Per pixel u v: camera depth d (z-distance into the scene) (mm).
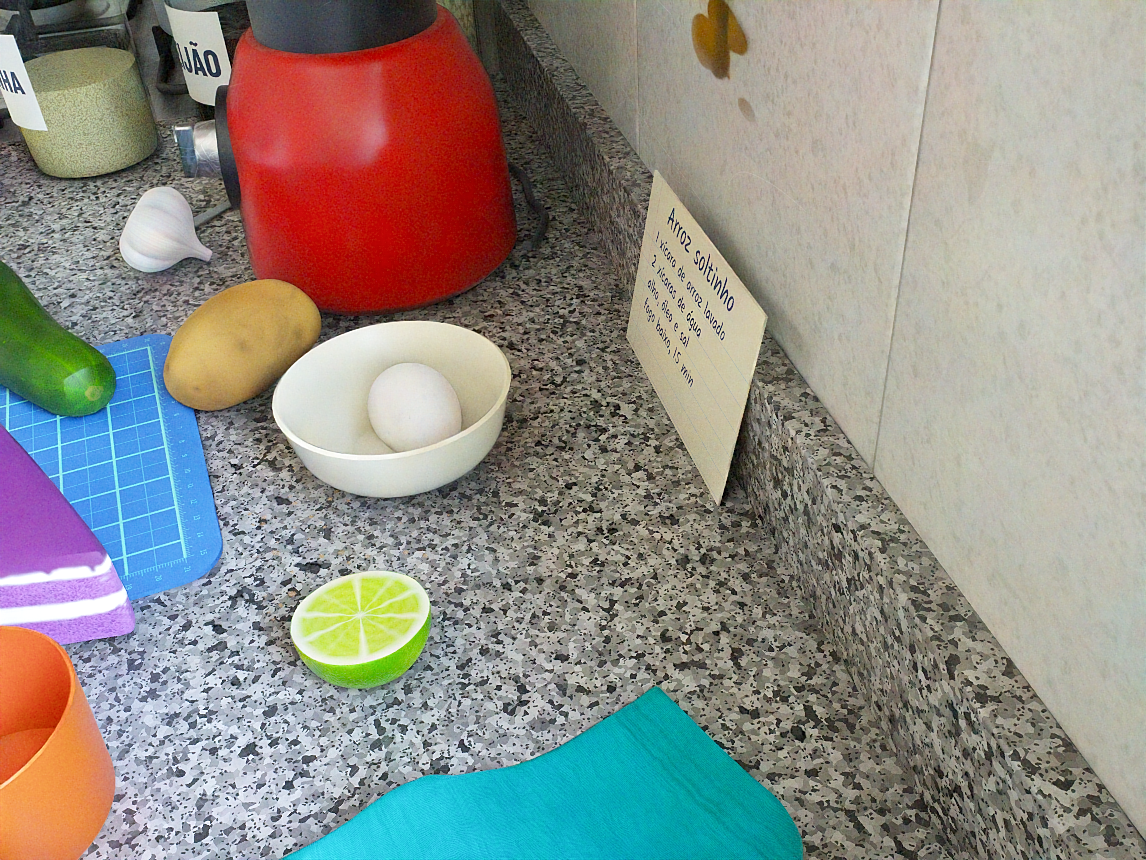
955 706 342
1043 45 270
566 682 432
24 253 744
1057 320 286
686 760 395
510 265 696
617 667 436
